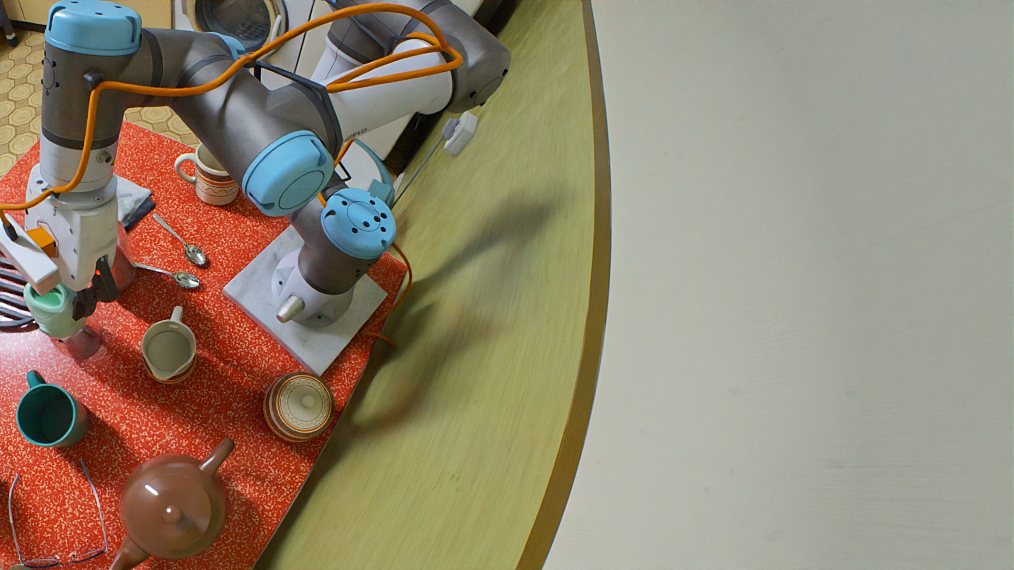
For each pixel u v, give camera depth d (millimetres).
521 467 207
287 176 211
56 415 580
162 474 457
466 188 573
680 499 91
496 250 377
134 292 620
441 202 698
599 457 146
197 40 227
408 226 906
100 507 561
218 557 544
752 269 80
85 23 174
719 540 69
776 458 58
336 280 467
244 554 544
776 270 69
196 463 479
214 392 588
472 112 729
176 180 659
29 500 565
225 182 581
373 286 595
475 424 284
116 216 330
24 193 665
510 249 343
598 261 196
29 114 1622
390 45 228
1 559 549
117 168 668
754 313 77
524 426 222
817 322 53
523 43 504
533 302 268
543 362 228
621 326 159
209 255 629
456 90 208
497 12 858
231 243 633
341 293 508
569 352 202
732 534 65
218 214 644
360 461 485
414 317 564
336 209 395
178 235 627
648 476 111
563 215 257
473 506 236
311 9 1017
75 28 176
